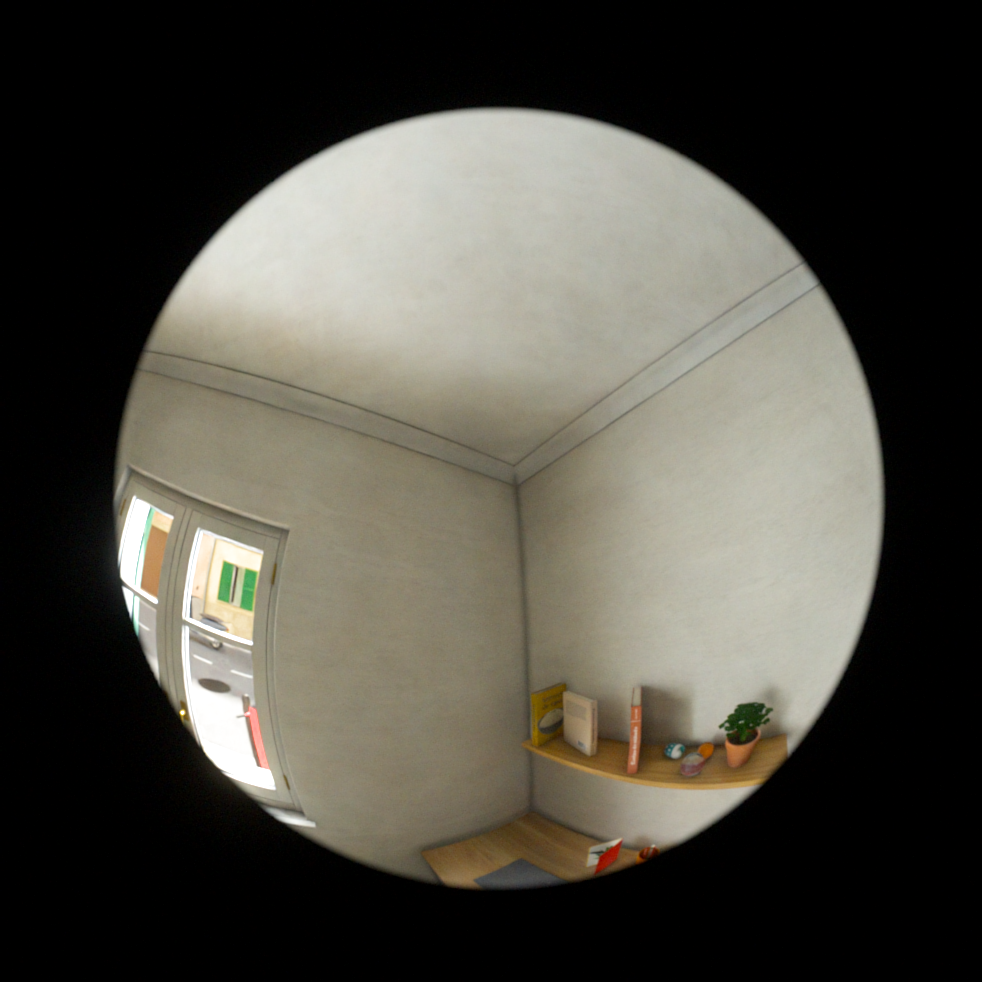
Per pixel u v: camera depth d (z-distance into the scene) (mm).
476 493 1196
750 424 446
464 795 481
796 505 302
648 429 779
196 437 402
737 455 483
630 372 771
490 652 891
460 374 801
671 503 658
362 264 389
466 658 821
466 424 1039
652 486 730
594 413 970
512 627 1006
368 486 867
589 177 192
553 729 629
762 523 391
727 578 448
